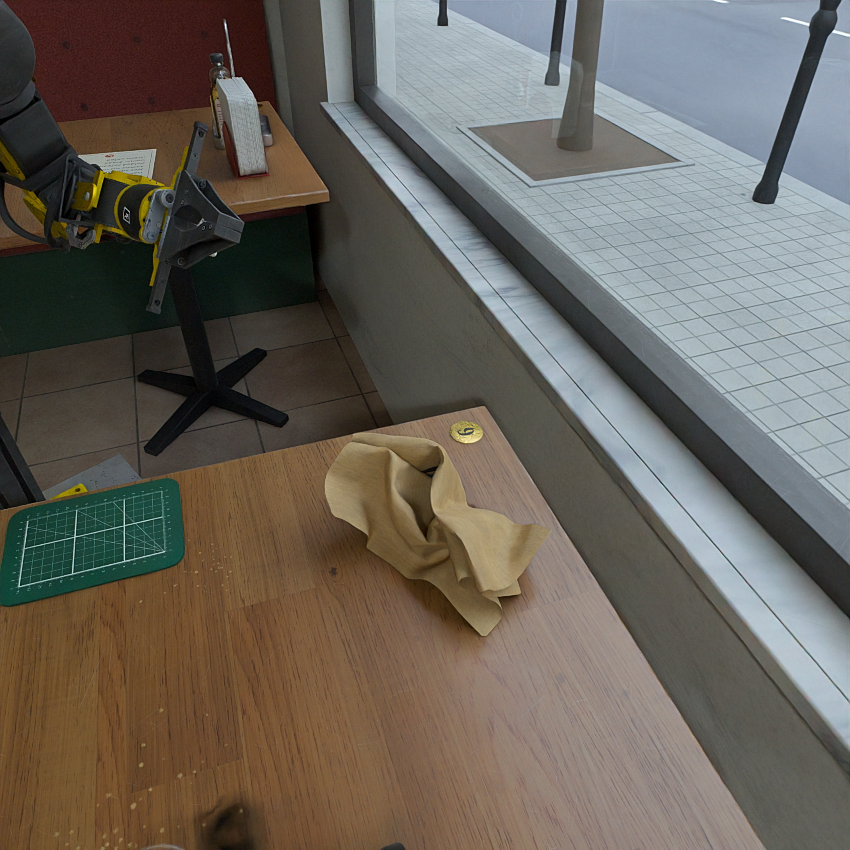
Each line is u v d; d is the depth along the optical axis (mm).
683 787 528
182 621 638
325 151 2067
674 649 807
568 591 666
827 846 626
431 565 680
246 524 729
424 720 567
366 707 576
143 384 2134
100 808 513
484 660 610
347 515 658
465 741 554
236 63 2244
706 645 742
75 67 2098
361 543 710
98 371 2185
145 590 664
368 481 698
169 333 2356
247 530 723
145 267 2220
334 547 706
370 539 706
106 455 1887
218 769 536
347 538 715
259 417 1982
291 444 1927
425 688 589
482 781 530
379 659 610
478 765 540
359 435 705
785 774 662
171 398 2082
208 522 731
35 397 2081
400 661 608
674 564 767
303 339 2332
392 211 1525
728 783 759
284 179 1471
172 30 2132
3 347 2221
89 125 1748
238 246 2285
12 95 674
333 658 610
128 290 2248
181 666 603
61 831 500
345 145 1808
